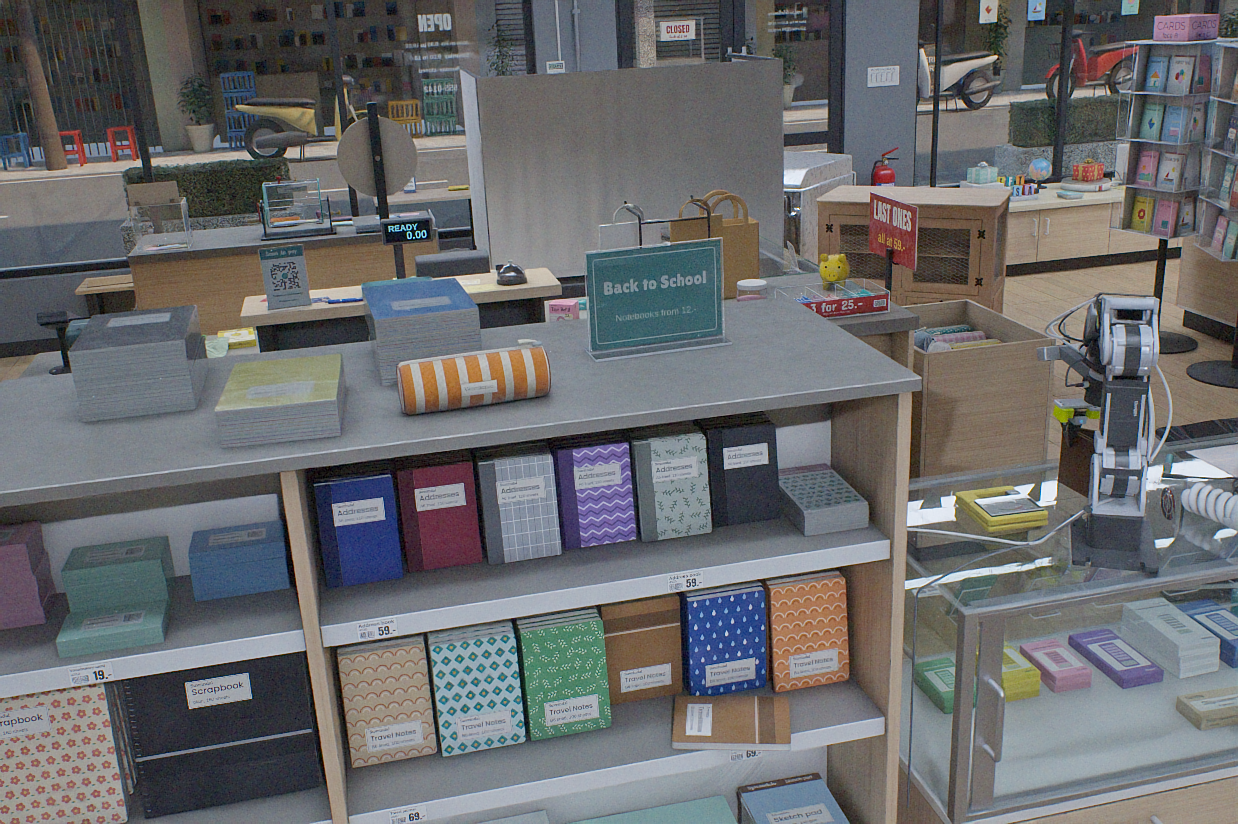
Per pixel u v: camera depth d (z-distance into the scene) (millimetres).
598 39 7204
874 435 1733
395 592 1640
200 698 1657
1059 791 1972
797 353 1758
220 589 1643
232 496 1702
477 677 1764
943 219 5301
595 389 1643
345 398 1659
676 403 1571
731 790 2071
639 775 1746
